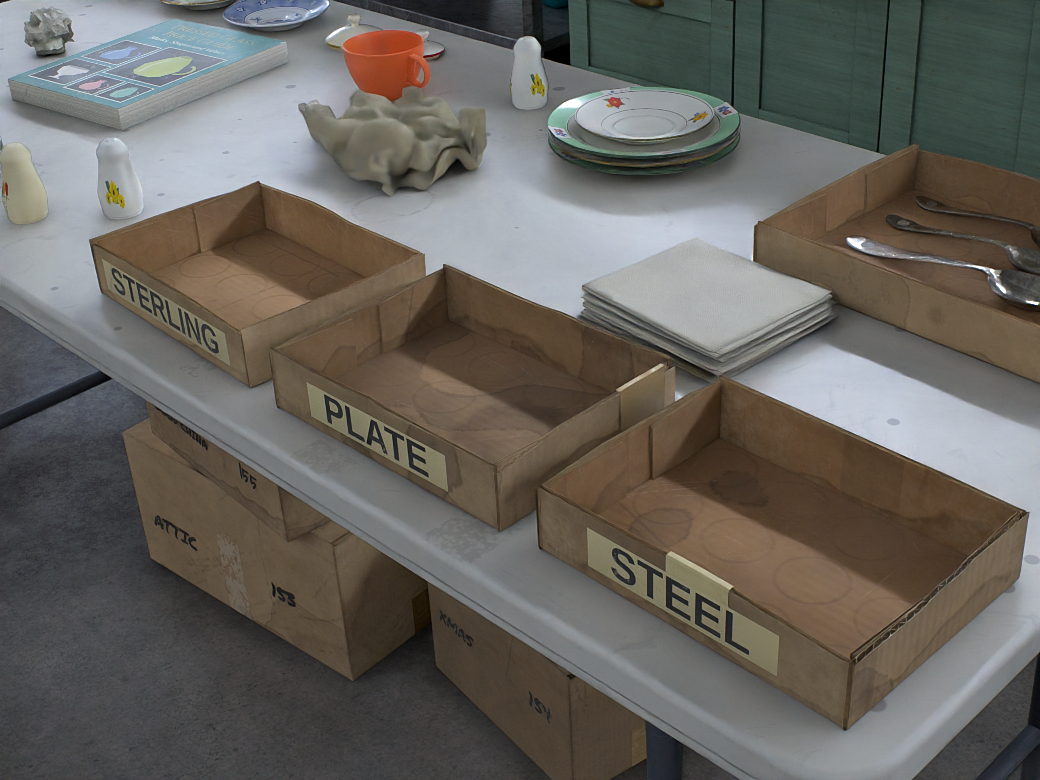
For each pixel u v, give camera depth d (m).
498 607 0.943
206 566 2.085
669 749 0.994
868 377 1.131
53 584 2.159
